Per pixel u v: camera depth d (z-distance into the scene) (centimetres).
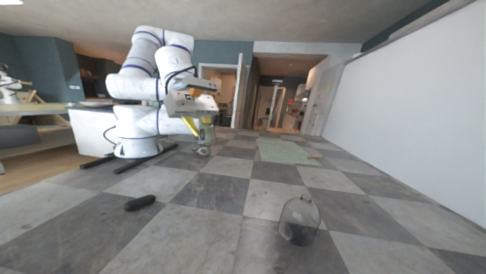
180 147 92.5
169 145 94.7
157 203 42.5
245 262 28.6
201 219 38.1
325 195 52.9
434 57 64.2
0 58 337.1
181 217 38.2
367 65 108.4
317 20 195.0
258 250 31.1
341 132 126.5
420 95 67.1
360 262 30.3
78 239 30.5
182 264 27.4
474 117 48.7
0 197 40.2
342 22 195.2
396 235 37.8
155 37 74.6
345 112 126.0
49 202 39.8
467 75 52.4
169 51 43.7
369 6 162.0
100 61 513.2
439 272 29.5
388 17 177.9
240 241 32.8
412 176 64.2
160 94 52.1
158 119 66.5
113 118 182.3
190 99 39.6
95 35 306.5
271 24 213.2
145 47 65.6
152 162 68.6
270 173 66.7
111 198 43.1
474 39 52.3
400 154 71.4
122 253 28.5
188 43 83.7
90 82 495.5
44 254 27.3
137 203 39.4
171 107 37.8
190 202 44.0
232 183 56.1
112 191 46.2
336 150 113.3
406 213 46.6
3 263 25.4
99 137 194.9
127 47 369.1
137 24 244.6
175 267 26.8
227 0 169.9
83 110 183.7
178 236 32.9
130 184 50.5
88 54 469.9
